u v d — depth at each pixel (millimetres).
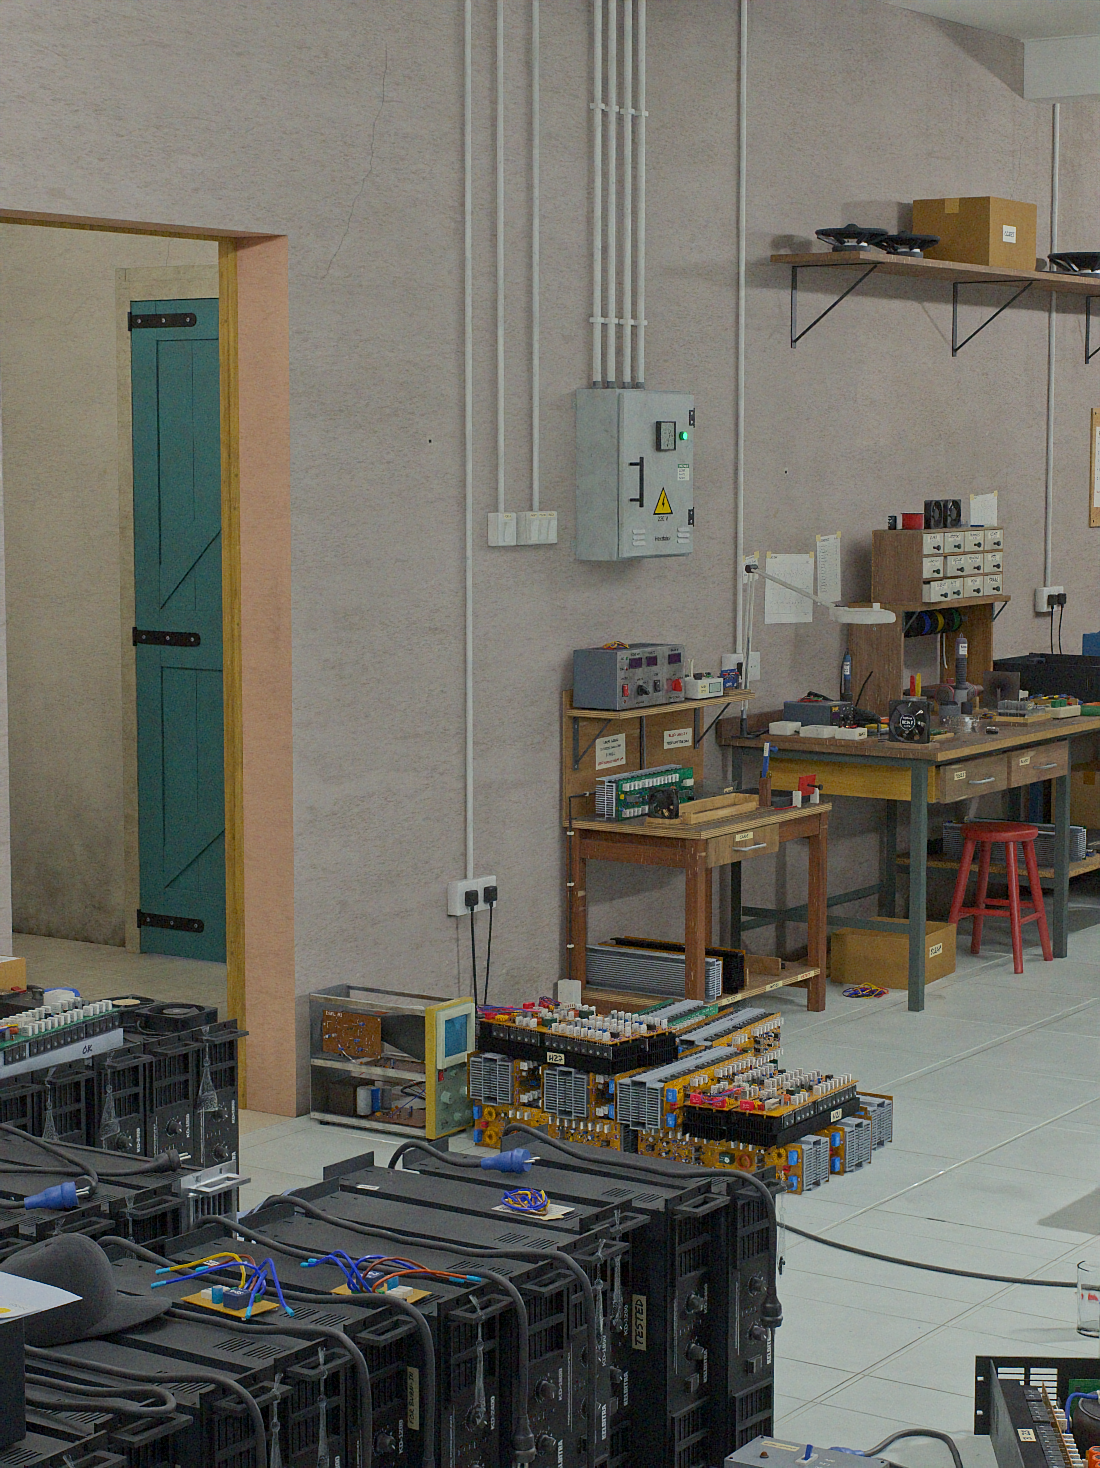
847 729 8468
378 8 7104
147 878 9294
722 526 8659
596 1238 4289
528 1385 4101
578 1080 6576
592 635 8092
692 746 8541
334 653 7113
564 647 7976
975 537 9511
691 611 8537
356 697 7199
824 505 9188
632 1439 4544
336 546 7094
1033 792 10539
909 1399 5020
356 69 7046
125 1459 3382
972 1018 8311
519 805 7837
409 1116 6954
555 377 7857
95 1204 4430
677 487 8133
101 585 9378
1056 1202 6313
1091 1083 7475
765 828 8043
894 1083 7475
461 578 7546
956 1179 6508
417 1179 4675
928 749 8347
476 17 7450
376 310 7171
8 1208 4475
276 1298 4029
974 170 9949
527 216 7698
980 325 10064
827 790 8649
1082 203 10730
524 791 7854
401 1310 3936
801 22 8875
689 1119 6435
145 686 9224
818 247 9052
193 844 9168
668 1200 4464
